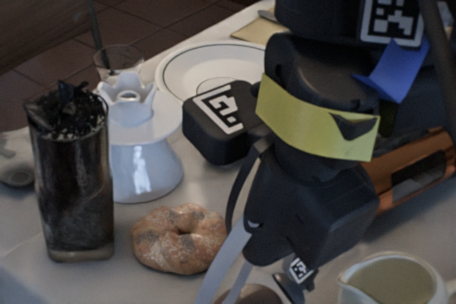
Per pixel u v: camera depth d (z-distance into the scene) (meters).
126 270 0.655
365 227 0.404
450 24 1.601
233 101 0.453
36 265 0.654
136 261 0.666
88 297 0.624
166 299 0.628
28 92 2.308
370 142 0.342
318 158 0.360
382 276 0.608
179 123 0.725
